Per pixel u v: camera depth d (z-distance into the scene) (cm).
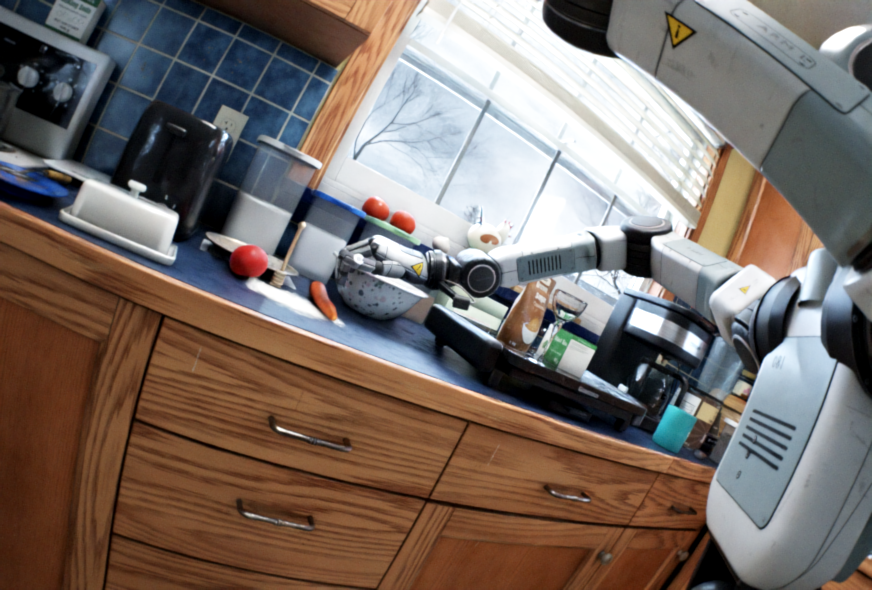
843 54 26.7
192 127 64.1
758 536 29.1
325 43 90.2
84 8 70.3
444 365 80.3
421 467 71.2
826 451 25.8
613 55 30.1
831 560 24.3
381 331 82.9
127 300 48.6
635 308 127.6
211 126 65.8
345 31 79.7
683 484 105.5
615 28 27.4
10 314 42.6
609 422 105.2
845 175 18.1
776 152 22.0
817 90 17.9
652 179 146.3
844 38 27.3
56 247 42.0
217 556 61.4
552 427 77.8
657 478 99.1
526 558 89.5
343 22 75.9
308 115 104.9
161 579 58.4
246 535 62.5
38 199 46.7
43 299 43.7
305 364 58.1
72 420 49.1
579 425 84.2
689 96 25.7
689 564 122.0
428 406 66.9
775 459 32.2
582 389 84.4
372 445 66.8
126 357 50.0
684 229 166.1
